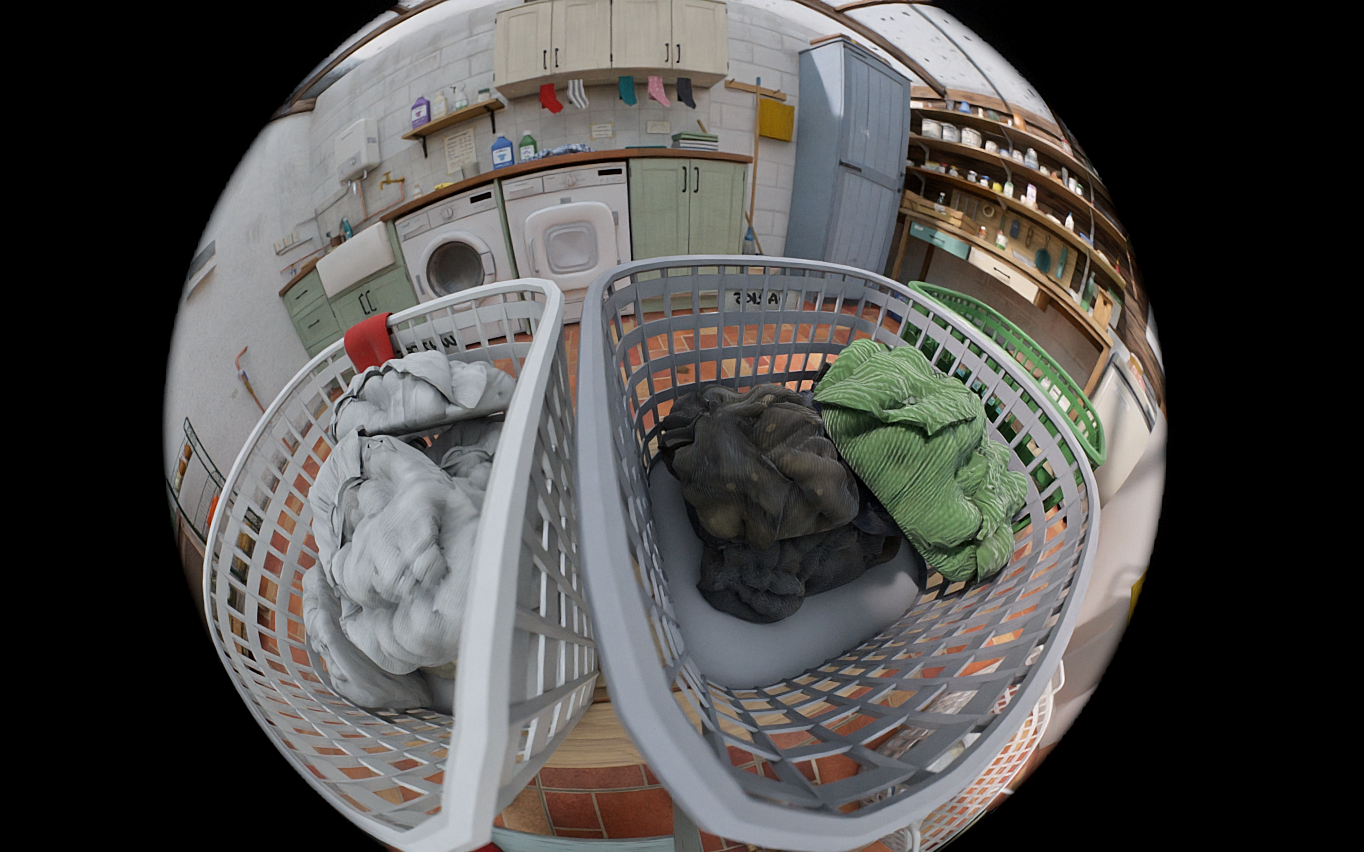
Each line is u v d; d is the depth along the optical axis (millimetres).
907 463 167
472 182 861
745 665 232
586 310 171
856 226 1436
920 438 158
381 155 757
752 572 255
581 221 1157
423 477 147
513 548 71
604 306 227
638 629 56
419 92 549
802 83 950
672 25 547
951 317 223
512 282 239
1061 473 99
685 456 263
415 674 164
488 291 242
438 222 953
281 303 672
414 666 97
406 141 787
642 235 1282
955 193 1044
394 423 183
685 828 153
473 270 1493
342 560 97
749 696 212
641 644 53
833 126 986
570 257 1270
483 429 279
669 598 255
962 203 1033
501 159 1034
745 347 357
